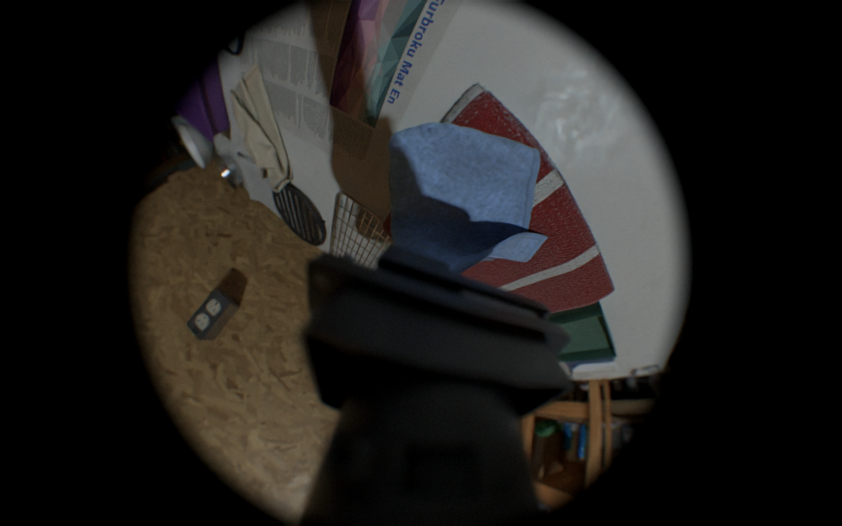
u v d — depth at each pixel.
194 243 0.248
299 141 0.185
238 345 0.246
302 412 0.258
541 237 0.134
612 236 0.110
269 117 0.156
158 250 0.180
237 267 0.302
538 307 0.059
